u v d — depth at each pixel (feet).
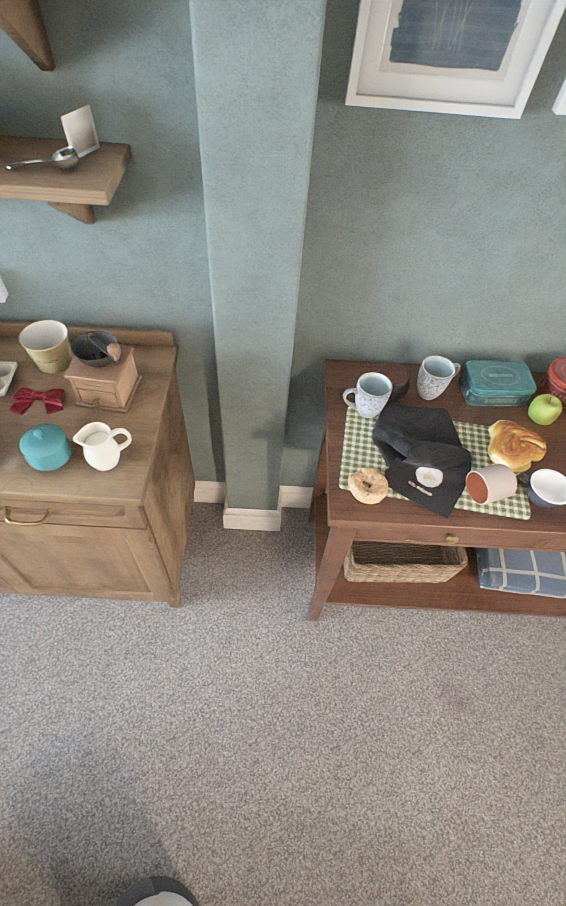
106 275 3.997
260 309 3.740
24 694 5.380
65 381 4.141
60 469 3.625
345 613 6.065
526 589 5.403
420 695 5.555
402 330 4.335
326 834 4.784
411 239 3.636
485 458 3.933
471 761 5.199
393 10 2.570
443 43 2.672
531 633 6.023
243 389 4.480
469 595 5.591
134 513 3.805
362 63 2.753
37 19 2.616
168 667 5.608
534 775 5.151
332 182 3.325
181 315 4.299
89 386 3.784
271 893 4.513
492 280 3.890
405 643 5.885
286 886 4.546
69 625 5.831
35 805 4.813
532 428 4.154
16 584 5.255
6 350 4.325
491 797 5.021
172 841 4.699
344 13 2.611
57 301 4.231
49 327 4.168
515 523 3.605
